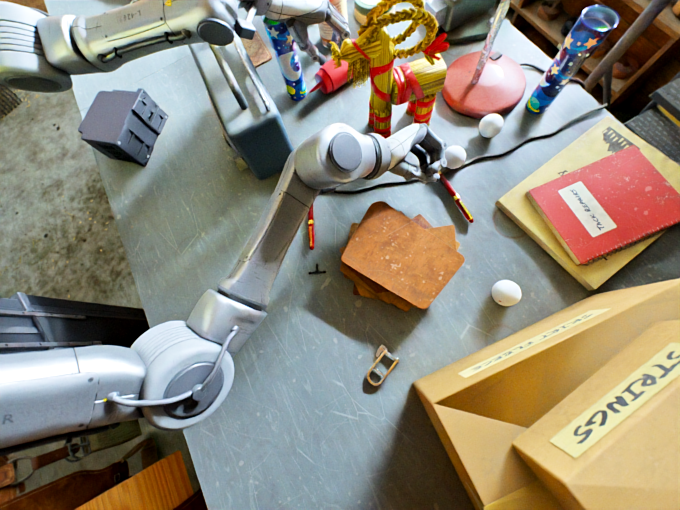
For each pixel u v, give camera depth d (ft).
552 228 1.672
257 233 1.335
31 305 2.198
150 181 2.172
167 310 1.873
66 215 5.996
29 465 4.698
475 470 1.023
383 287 1.643
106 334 2.602
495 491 1.000
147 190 2.153
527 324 1.612
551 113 1.956
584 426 0.867
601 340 1.091
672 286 1.116
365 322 1.713
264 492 1.530
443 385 1.249
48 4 2.922
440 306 1.691
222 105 1.639
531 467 0.976
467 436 1.054
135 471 4.496
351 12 2.422
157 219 2.073
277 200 1.351
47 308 2.305
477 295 1.685
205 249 1.964
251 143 1.677
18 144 6.709
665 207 1.614
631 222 1.613
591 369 1.068
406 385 1.596
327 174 1.201
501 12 1.525
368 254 1.660
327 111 2.168
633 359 0.988
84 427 0.919
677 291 1.108
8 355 0.849
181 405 1.052
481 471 1.020
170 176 2.164
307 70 2.301
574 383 1.062
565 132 1.906
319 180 1.271
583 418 0.899
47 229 5.952
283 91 2.269
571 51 1.550
